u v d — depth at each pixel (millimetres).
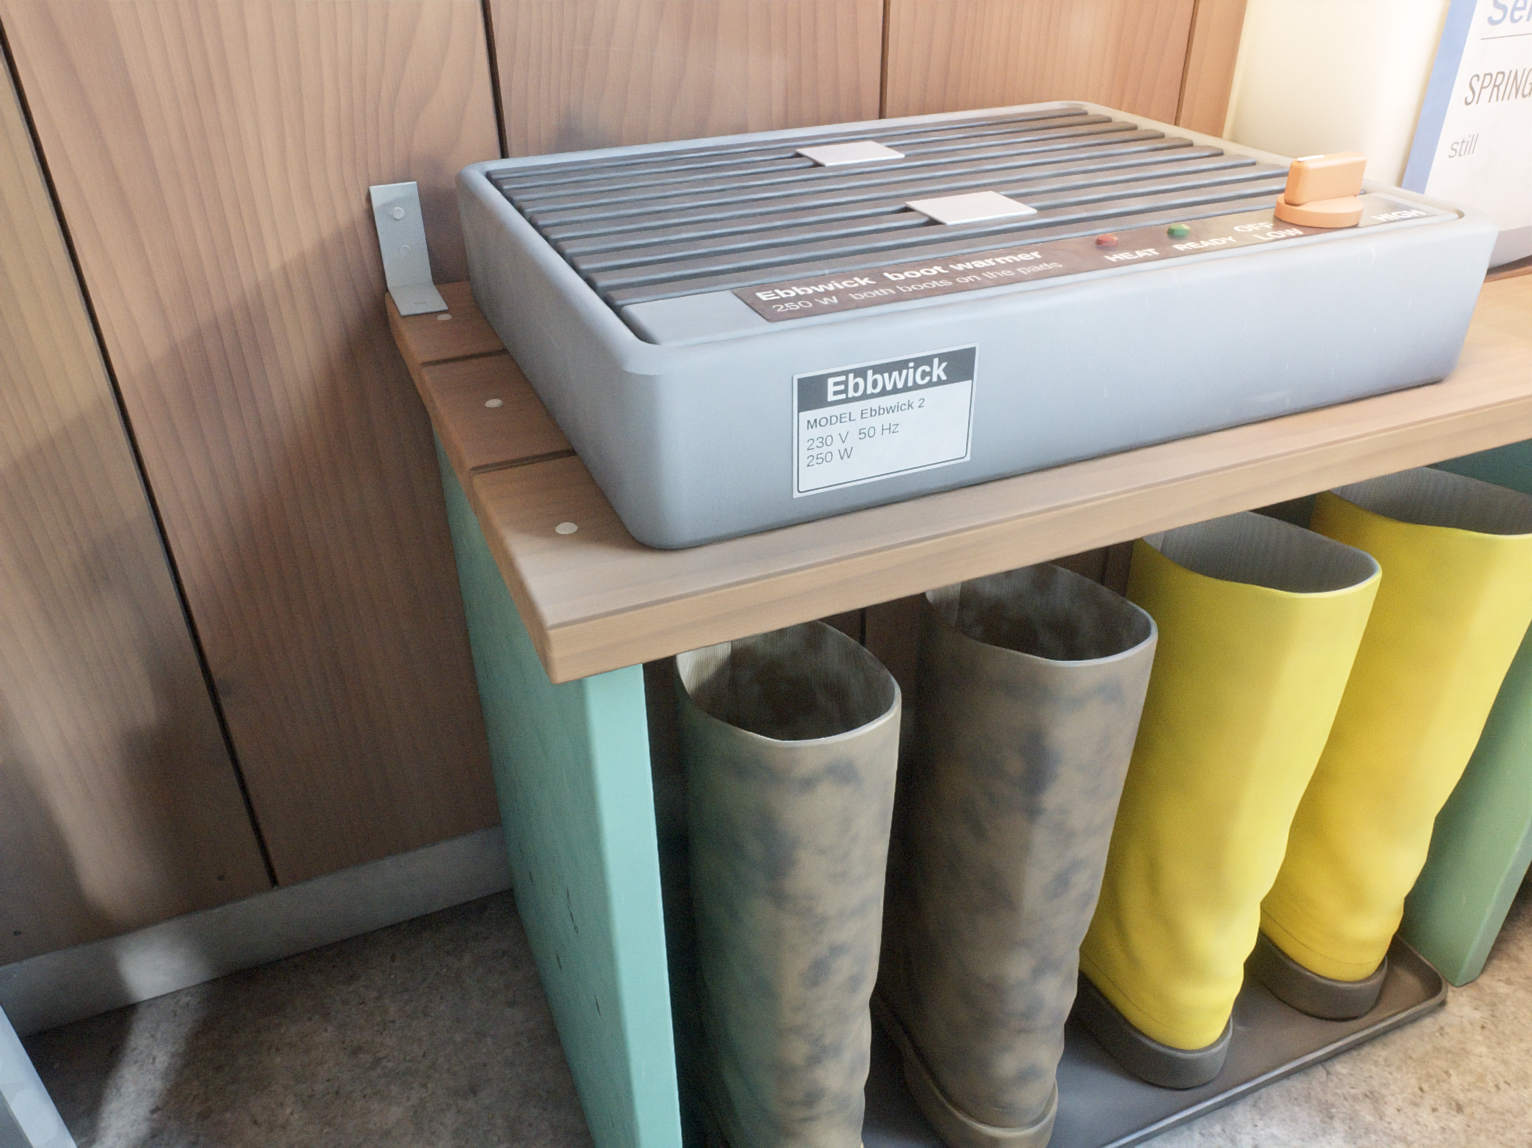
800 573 396
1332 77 574
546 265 451
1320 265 452
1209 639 584
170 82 564
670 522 394
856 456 409
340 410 671
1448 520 685
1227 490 459
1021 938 599
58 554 650
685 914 800
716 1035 630
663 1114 528
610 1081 569
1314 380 481
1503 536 586
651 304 410
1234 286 440
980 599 626
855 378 394
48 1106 517
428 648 769
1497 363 535
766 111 683
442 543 737
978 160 600
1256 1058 764
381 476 700
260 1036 794
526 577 392
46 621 665
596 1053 599
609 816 429
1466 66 554
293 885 820
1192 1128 728
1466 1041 777
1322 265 452
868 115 709
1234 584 563
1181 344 444
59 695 688
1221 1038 735
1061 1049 674
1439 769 670
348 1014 808
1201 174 556
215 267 610
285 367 648
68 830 732
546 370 478
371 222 629
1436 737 656
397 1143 727
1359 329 477
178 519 666
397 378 675
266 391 650
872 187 545
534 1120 739
